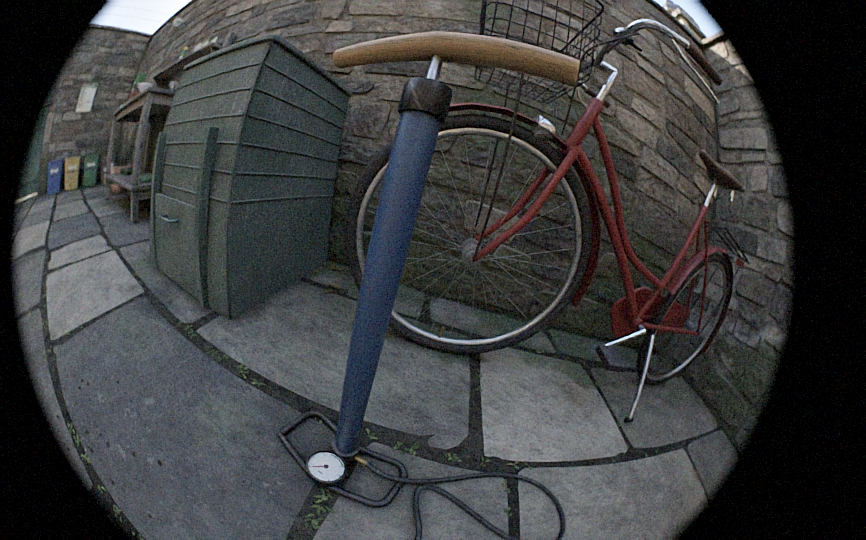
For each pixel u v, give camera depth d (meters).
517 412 0.510
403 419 0.451
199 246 0.513
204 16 0.931
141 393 0.233
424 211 1.054
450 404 0.519
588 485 0.261
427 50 0.161
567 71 0.116
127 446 0.119
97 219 0.684
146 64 1.204
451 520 0.233
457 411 0.499
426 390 0.552
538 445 0.401
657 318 0.521
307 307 0.768
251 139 0.500
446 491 0.293
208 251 0.544
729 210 0.452
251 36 0.960
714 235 0.606
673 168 0.678
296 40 0.941
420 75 0.898
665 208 0.760
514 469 0.342
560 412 0.509
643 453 0.291
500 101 0.860
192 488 0.147
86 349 0.184
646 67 0.551
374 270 0.210
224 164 0.482
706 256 0.370
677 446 0.246
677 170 0.677
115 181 0.836
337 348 0.624
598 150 0.811
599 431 0.421
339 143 0.959
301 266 0.930
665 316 0.553
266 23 0.924
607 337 0.995
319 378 0.504
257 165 0.556
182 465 0.173
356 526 0.205
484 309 1.101
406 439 0.402
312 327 0.678
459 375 0.631
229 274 0.551
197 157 0.500
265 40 0.391
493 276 1.063
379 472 0.294
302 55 0.516
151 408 0.224
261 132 0.525
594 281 0.958
